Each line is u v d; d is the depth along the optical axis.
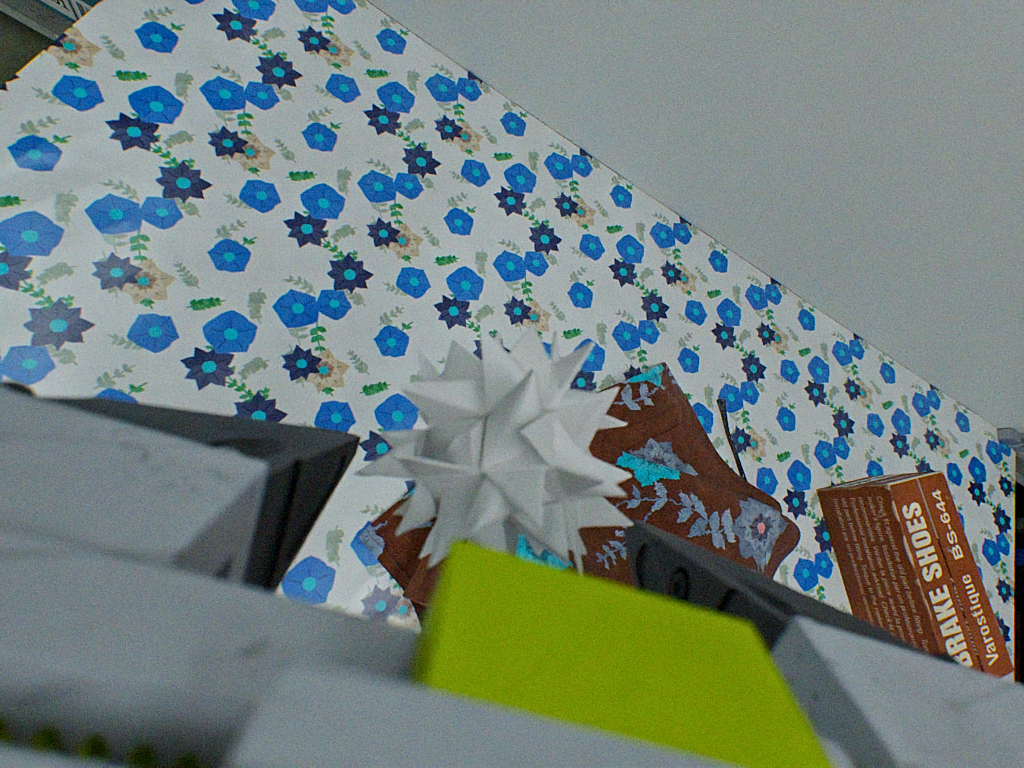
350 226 0.486
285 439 0.092
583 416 0.123
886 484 0.545
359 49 0.536
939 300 0.615
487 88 0.584
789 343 0.663
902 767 0.054
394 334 0.477
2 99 0.409
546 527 0.119
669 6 0.451
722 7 0.438
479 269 0.525
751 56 0.461
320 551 0.412
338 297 0.466
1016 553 1.396
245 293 0.438
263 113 0.482
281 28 0.509
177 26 0.472
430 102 0.552
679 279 0.621
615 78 0.524
